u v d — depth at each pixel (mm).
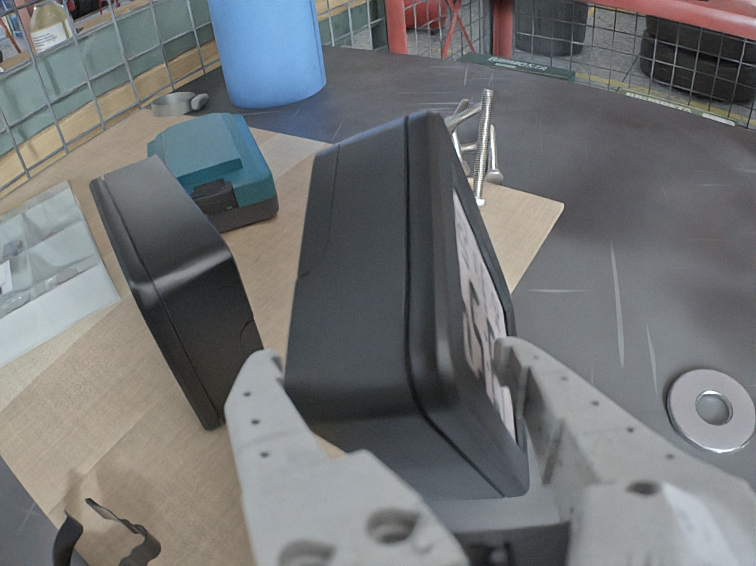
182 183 299
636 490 59
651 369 218
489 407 120
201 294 169
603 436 84
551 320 246
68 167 421
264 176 300
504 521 177
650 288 255
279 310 262
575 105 418
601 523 51
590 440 83
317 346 106
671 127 384
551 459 95
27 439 212
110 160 416
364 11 975
